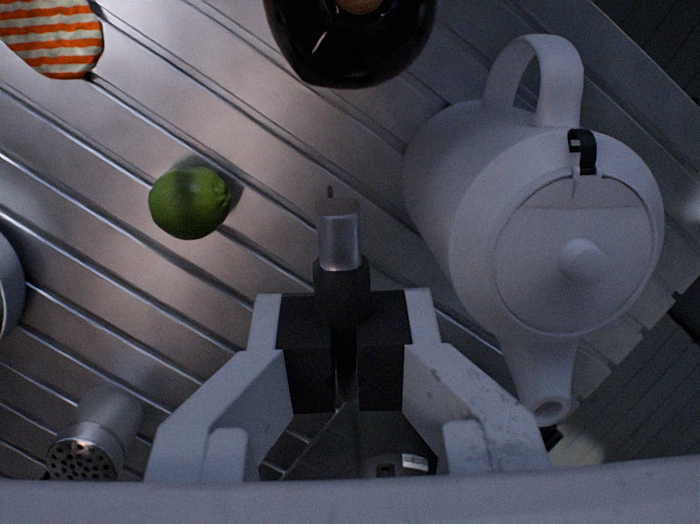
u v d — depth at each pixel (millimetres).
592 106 485
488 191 303
